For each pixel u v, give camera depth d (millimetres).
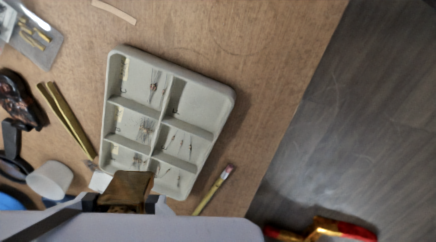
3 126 356
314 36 210
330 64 992
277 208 1590
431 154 1138
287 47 220
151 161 344
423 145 1119
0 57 294
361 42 921
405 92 997
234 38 225
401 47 905
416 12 834
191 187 335
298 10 201
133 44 249
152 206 207
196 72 253
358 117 1103
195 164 329
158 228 158
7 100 312
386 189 1314
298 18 205
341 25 902
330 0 193
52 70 290
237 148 303
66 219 158
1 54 291
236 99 262
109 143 338
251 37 222
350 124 1131
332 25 203
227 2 209
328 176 1343
